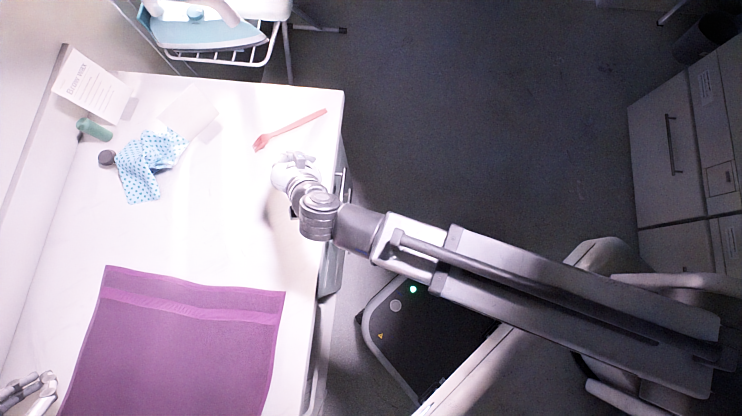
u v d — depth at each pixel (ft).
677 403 0.980
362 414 4.632
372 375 4.749
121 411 2.001
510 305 1.109
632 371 0.995
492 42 6.051
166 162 2.353
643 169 5.116
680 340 0.911
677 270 4.375
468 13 6.202
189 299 2.149
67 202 2.326
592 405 1.417
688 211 4.302
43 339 2.113
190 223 2.286
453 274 1.176
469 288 1.151
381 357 4.014
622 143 5.571
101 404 2.011
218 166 2.383
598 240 1.676
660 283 1.225
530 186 5.402
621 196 5.355
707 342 0.917
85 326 2.130
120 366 2.060
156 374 2.048
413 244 1.142
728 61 3.991
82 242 2.259
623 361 1.000
